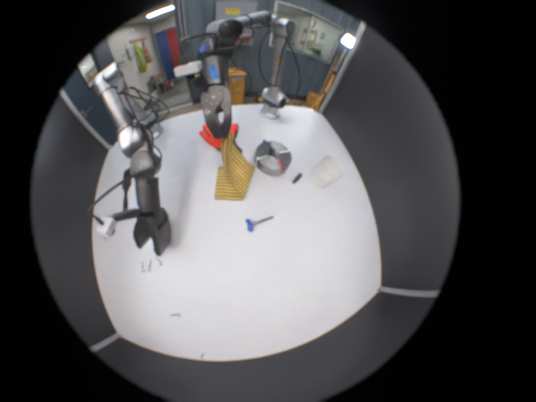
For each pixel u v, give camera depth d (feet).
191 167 1.410
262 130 1.652
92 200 1.114
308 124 1.800
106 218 0.456
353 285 1.035
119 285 0.870
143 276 0.981
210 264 1.105
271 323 0.919
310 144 1.637
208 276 1.066
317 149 1.619
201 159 1.450
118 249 1.030
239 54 3.196
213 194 1.321
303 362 0.462
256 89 5.369
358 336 0.437
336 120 1.683
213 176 1.385
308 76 4.384
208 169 1.410
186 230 1.191
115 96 0.337
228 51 0.500
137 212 0.754
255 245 1.186
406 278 0.501
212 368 0.516
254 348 0.784
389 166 0.938
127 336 0.537
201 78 0.490
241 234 1.212
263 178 1.408
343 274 1.093
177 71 0.318
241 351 0.760
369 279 1.041
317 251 1.183
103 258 0.939
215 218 1.246
